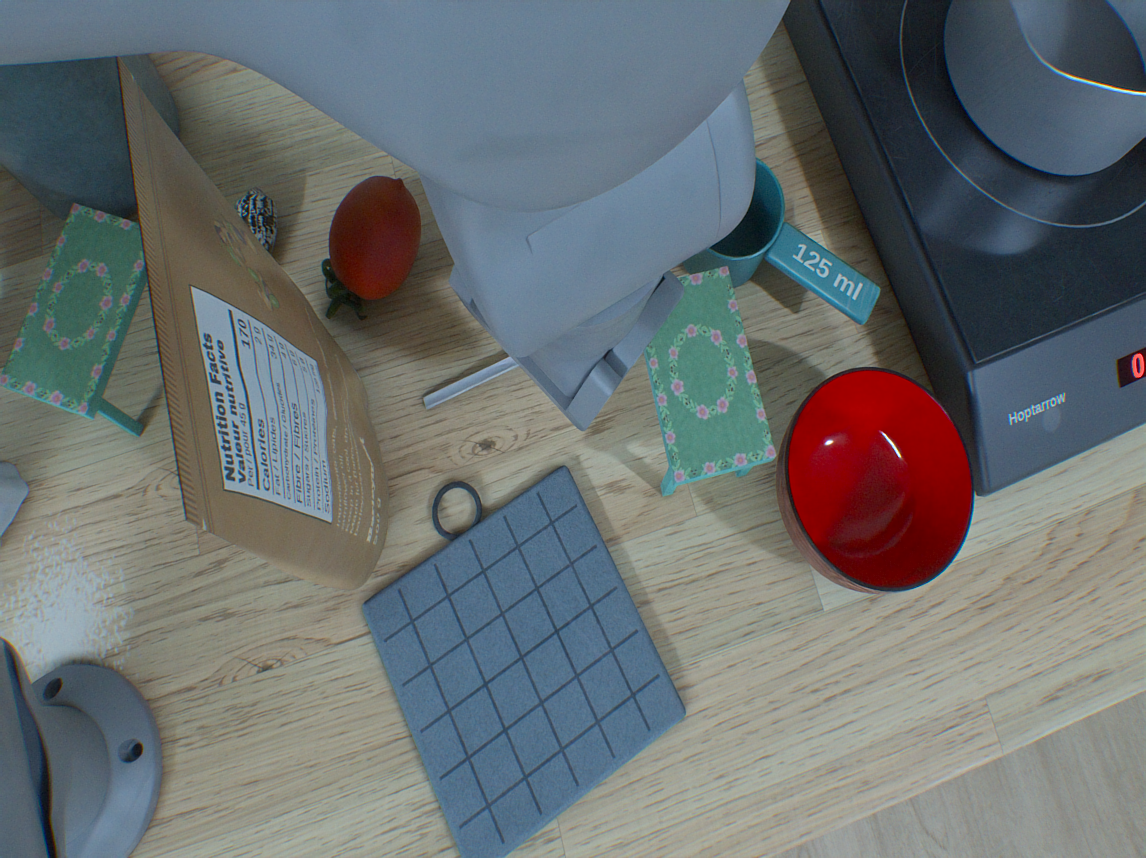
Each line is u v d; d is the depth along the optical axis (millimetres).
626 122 121
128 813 436
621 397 521
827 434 498
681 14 107
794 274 499
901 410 479
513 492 503
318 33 93
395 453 509
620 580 481
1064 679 477
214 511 286
